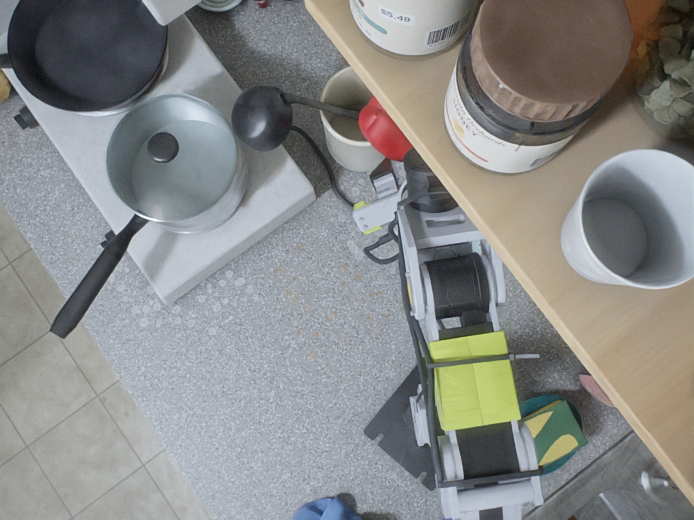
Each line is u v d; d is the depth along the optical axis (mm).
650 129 394
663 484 946
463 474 575
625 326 376
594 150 392
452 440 580
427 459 955
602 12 293
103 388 1875
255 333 993
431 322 598
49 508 1826
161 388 981
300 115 1045
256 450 967
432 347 591
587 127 395
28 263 1931
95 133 964
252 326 994
